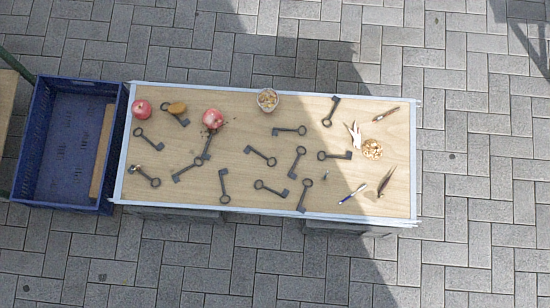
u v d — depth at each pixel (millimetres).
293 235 2460
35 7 2760
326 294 2393
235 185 2180
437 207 2500
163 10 2759
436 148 2575
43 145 2535
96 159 2466
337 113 2265
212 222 2406
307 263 2427
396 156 2216
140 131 2239
